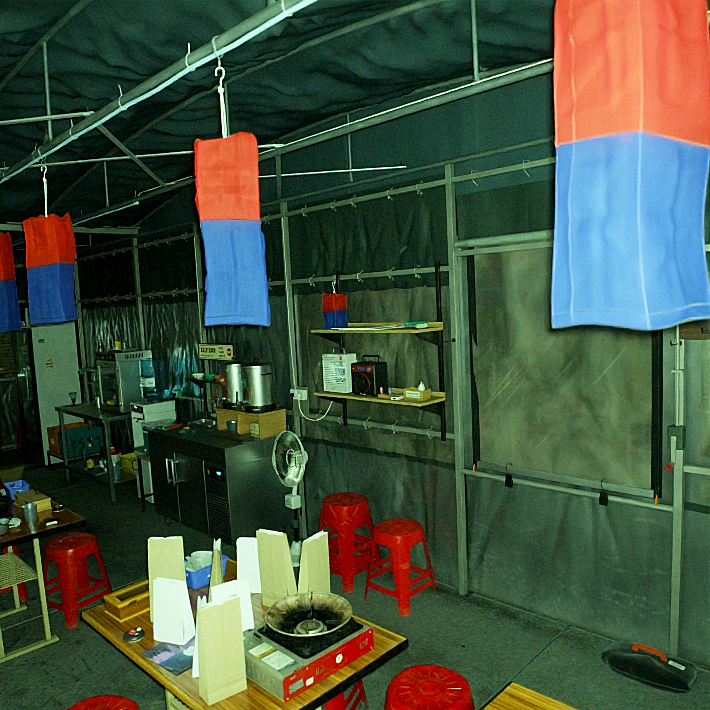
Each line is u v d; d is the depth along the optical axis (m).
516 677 2.890
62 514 3.356
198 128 3.949
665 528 2.920
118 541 4.887
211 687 1.672
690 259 0.982
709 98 0.938
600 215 0.957
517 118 3.227
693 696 2.647
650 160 0.897
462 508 3.679
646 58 0.872
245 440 4.474
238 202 1.708
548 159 3.069
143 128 3.975
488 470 3.612
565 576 3.315
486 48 2.701
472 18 2.225
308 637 1.789
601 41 0.912
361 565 3.917
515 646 3.153
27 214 5.282
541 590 3.434
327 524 3.953
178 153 3.099
